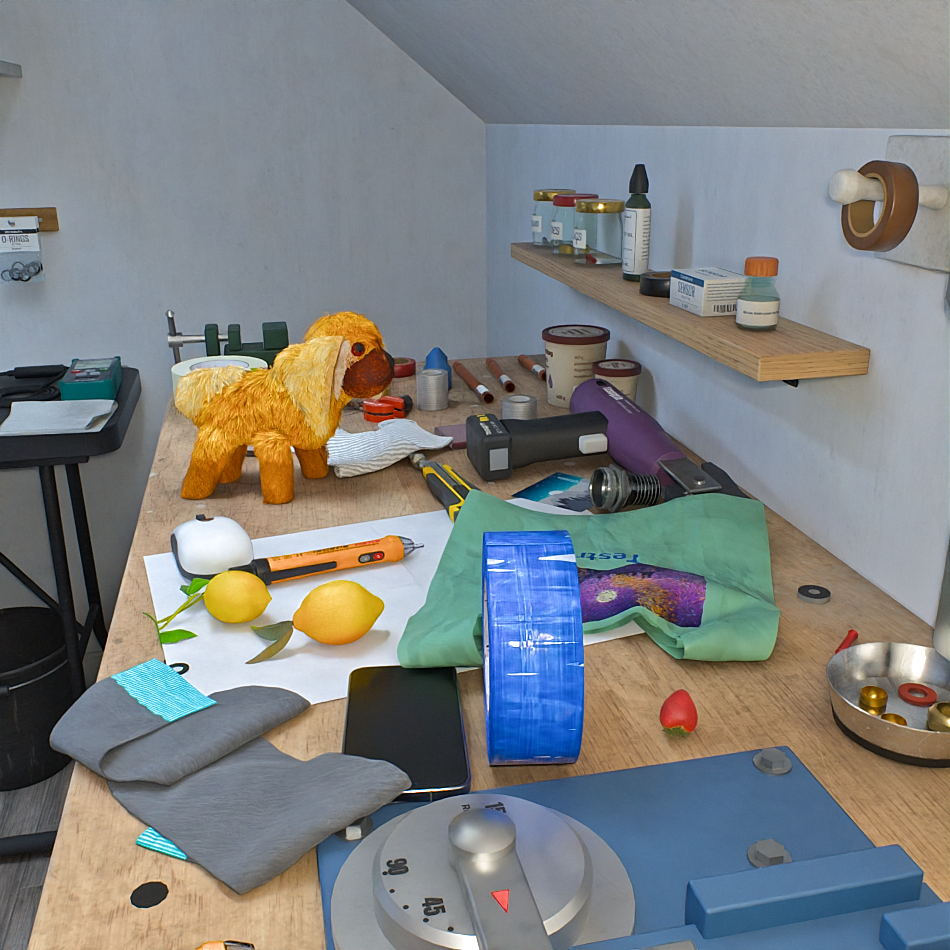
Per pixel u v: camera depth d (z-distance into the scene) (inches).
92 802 22.70
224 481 42.48
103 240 77.13
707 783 22.39
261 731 24.73
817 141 34.21
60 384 68.35
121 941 18.84
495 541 22.83
